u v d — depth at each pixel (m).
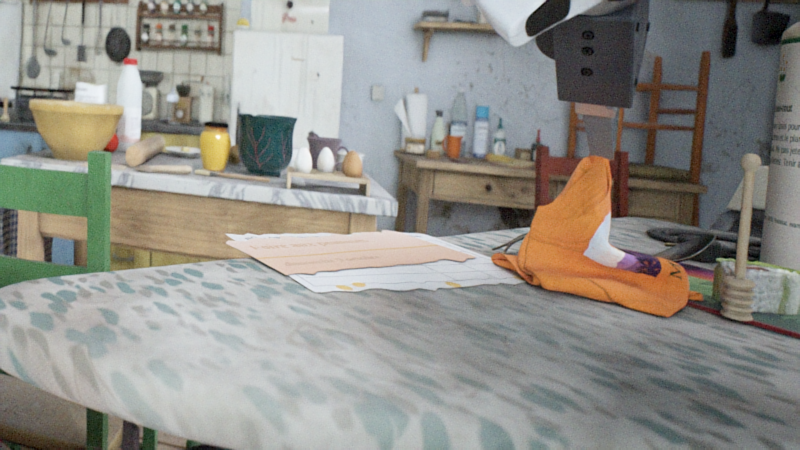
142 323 0.393
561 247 0.548
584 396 0.325
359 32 3.265
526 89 3.041
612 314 0.469
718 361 0.385
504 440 0.287
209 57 3.505
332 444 0.295
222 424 0.309
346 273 0.536
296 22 2.911
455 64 3.133
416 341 0.390
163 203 1.493
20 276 1.028
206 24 3.501
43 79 3.818
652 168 2.484
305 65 2.772
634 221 0.929
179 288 0.470
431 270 0.564
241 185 1.381
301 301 0.457
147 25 3.546
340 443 0.294
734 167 2.799
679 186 2.369
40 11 3.802
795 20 2.701
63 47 3.768
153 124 3.026
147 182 1.445
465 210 3.149
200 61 3.522
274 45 2.809
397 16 3.204
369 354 0.366
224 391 0.314
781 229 0.581
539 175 2.247
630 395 0.330
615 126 0.519
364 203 1.304
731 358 0.392
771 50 2.736
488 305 0.473
